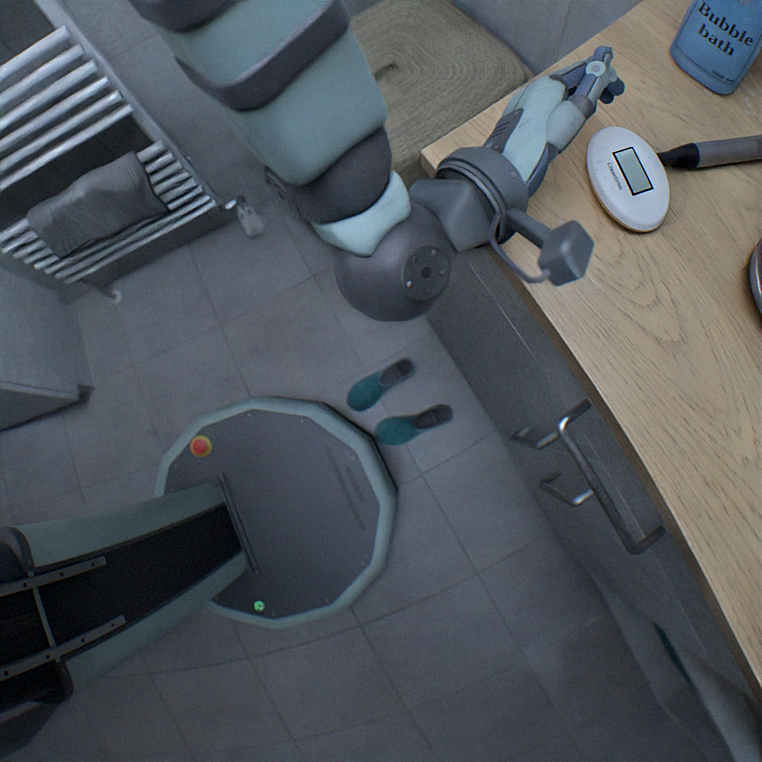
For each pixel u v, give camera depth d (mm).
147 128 917
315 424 819
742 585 98
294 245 1318
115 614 350
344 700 547
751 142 262
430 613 648
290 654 666
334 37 179
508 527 717
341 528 680
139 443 1108
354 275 230
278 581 644
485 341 574
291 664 646
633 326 257
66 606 309
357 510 693
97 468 1091
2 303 1079
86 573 367
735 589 100
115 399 1204
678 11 377
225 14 156
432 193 258
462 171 250
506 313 436
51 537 371
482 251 427
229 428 864
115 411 1182
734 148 268
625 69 370
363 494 709
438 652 574
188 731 544
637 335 252
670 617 188
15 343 1032
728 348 211
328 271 1240
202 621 767
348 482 731
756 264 209
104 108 813
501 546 695
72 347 1261
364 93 200
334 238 233
